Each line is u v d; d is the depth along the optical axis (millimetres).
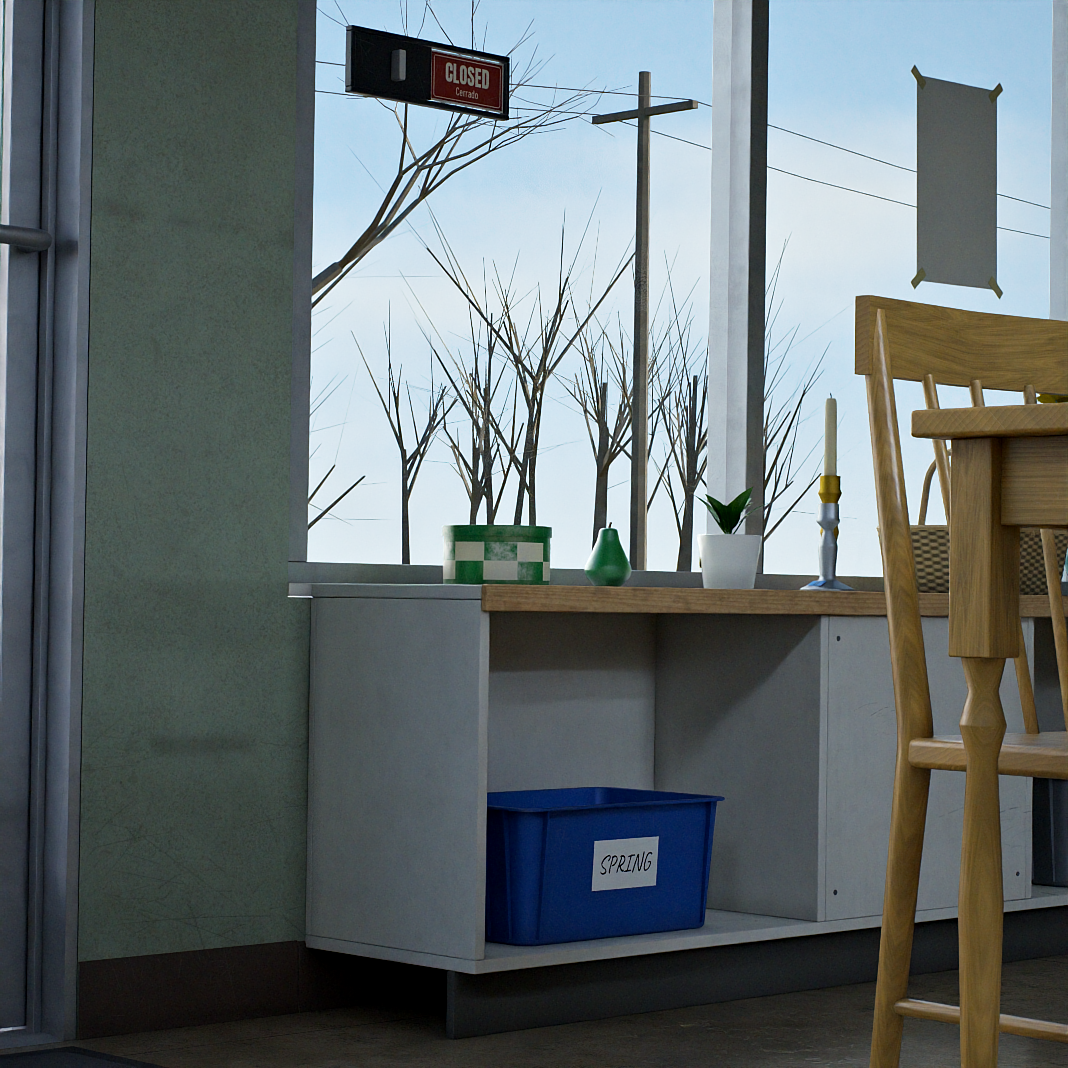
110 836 3570
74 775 3531
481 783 3556
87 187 3550
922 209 4872
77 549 3536
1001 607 2317
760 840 4116
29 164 3573
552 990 3701
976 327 2886
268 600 3757
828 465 4409
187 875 3657
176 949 3643
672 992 3869
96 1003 3548
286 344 3781
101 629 3562
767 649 4116
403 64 3963
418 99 4007
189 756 3660
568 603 3654
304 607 3801
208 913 3681
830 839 4053
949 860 4256
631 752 4243
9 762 3546
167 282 3639
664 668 4267
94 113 3558
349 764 3738
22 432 3563
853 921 4090
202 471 3678
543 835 3694
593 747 4184
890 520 2724
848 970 4144
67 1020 3521
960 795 4277
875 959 4190
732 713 4163
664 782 4261
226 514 3706
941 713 4244
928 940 4283
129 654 3593
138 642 3603
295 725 3789
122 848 3583
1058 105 5218
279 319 3773
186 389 3660
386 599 3692
